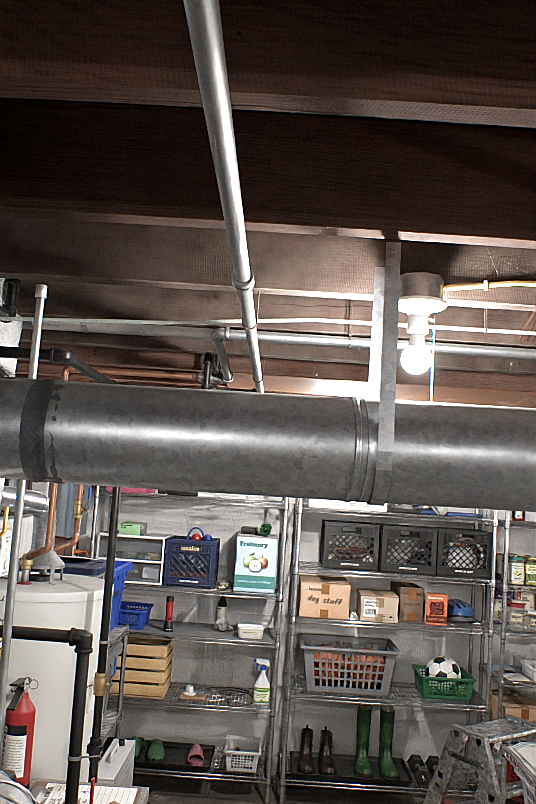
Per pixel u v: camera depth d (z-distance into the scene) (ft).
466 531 14.819
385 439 3.941
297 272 5.295
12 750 7.100
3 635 5.024
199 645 16.107
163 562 14.779
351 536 15.834
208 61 1.980
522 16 2.661
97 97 2.749
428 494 4.025
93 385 4.158
